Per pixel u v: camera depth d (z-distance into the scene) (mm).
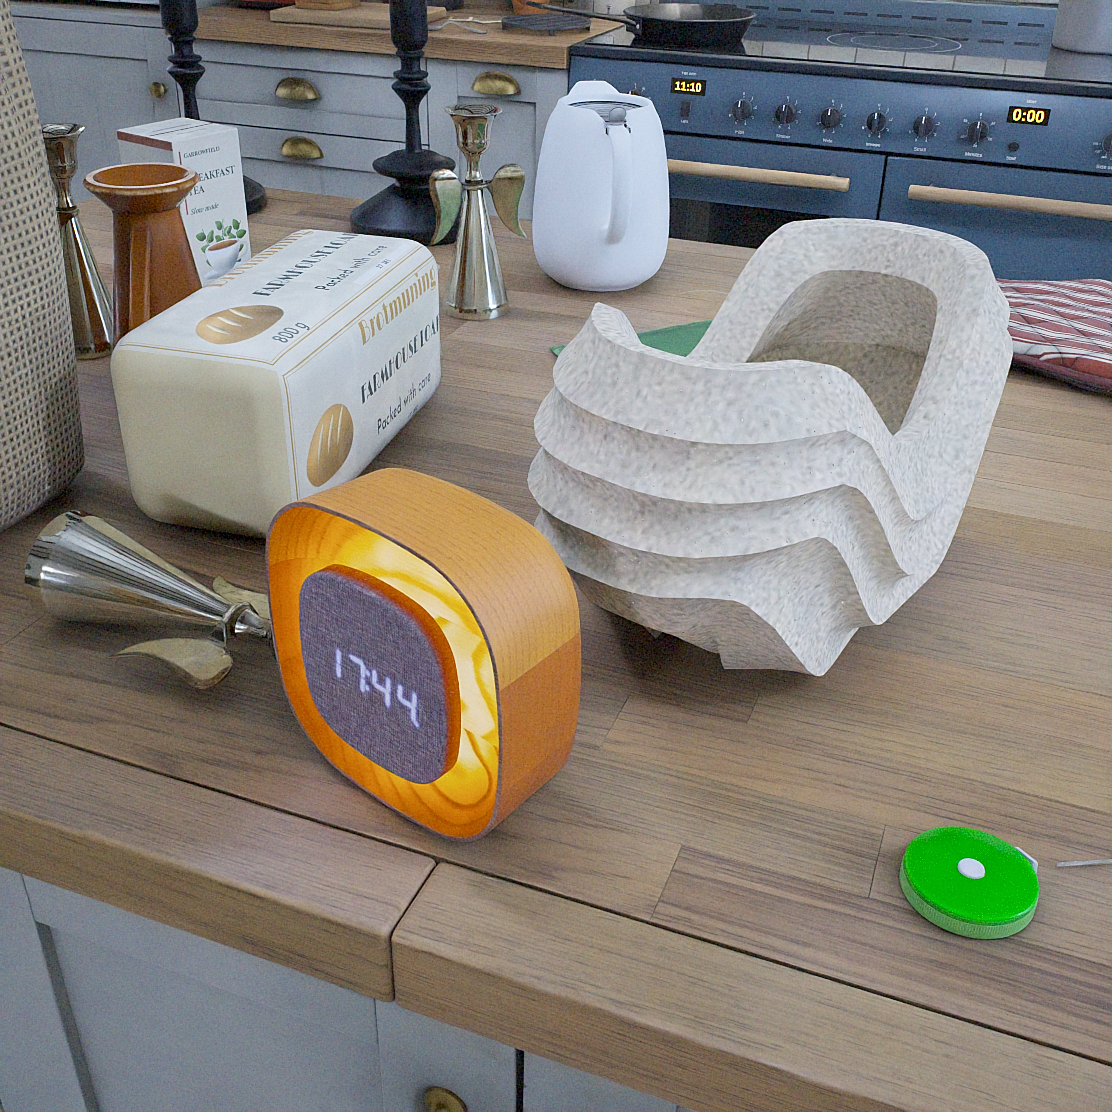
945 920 452
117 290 835
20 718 553
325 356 666
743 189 2292
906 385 694
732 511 480
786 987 431
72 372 695
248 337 647
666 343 963
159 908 496
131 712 558
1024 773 532
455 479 762
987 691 582
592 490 500
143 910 501
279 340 646
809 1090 404
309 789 515
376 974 462
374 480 477
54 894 577
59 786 514
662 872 478
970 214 2166
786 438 474
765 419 474
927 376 595
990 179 2127
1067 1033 416
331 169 2617
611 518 495
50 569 585
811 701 573
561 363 528
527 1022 442
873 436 507
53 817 499
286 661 522
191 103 1240
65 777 519
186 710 560
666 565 490
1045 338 924
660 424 478
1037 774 531
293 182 2666
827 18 2614
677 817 504
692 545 482
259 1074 599
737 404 474
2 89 607
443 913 458
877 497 522
